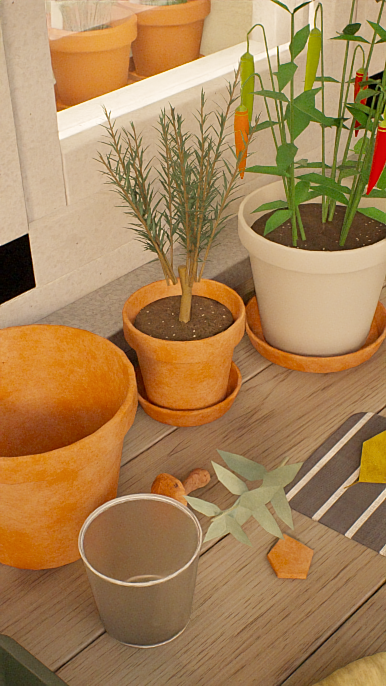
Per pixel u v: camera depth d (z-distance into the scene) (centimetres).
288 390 92.0
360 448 84.8
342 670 62.6
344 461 83.5
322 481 81.6
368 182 81.5
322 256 85.3
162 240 81.1
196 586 73.0
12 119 79.4
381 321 98.7
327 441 85.7
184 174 74.7
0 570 74.7
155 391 87.4
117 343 89.1
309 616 70.4
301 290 89.1
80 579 73.8
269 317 94.3
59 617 70.9
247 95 85.0
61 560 74.3
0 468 65.1
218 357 84.7
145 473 83.2
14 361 78.6
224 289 88.7
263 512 73.1
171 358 82.5
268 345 94.3
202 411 86.4
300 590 72.4
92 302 92.4
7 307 87.1
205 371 84.9
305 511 78.8
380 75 116.3
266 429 87.5
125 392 73.2
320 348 93.6
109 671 67.0
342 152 116.8
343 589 72.3
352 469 82.7
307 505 79.3
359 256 85.7
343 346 94.0
